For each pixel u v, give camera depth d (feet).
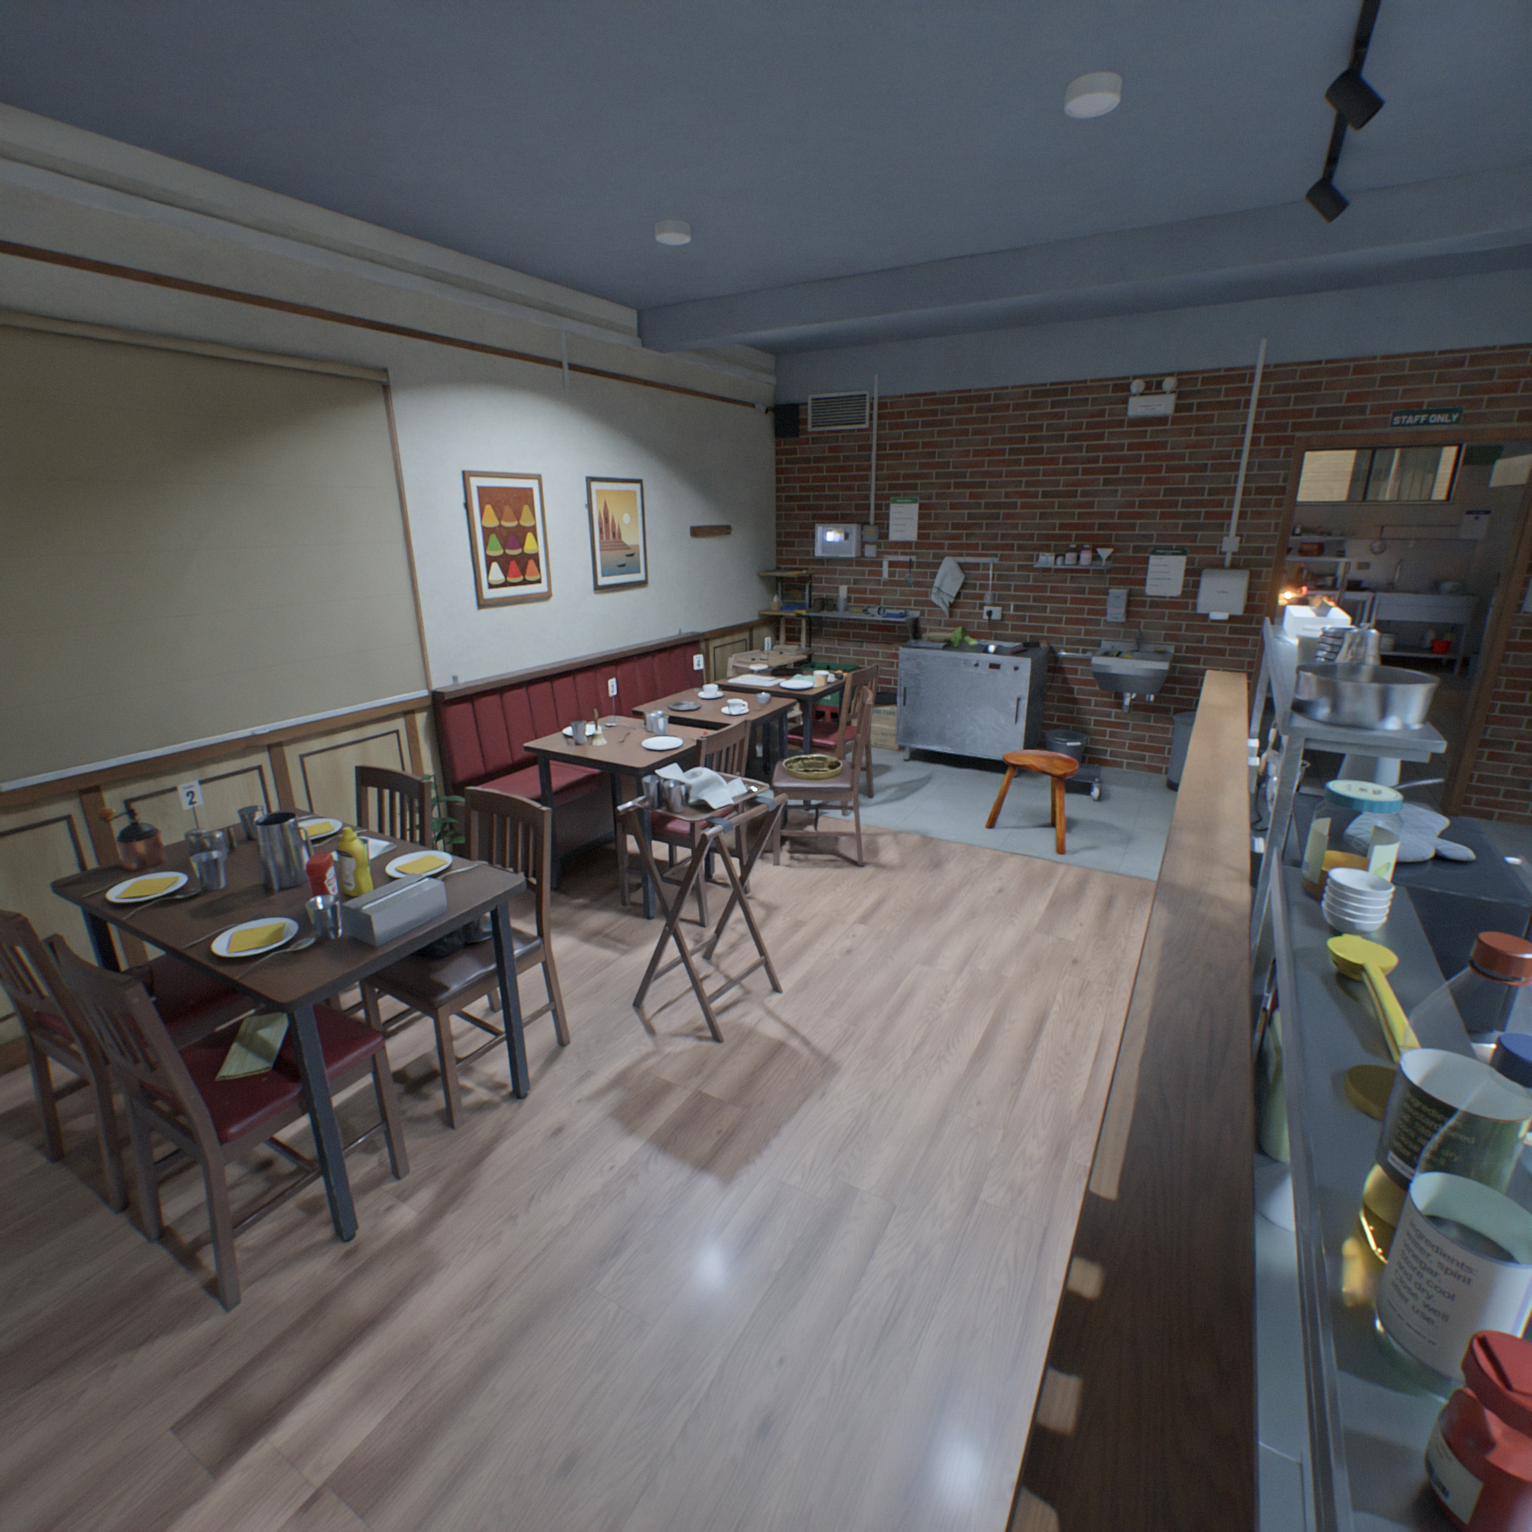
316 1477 4.903
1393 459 37.382
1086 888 12.471
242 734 10.022
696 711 13.617
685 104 7.536
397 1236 6.537
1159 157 8.738
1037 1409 1.963
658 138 8.216
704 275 12.968
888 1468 4.929
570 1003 9.632
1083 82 7.095
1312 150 8.593
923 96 7.420
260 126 7.906
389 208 10.043
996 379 17.291
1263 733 21.018
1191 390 15.583
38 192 7.736
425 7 6.069
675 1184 7.025
